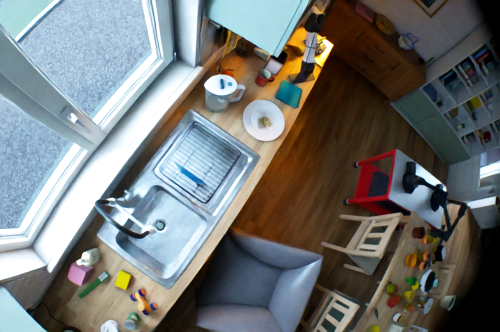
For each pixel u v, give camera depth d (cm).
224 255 152.9
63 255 94.3
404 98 231.3
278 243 135.6
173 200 135.0
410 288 124.6
